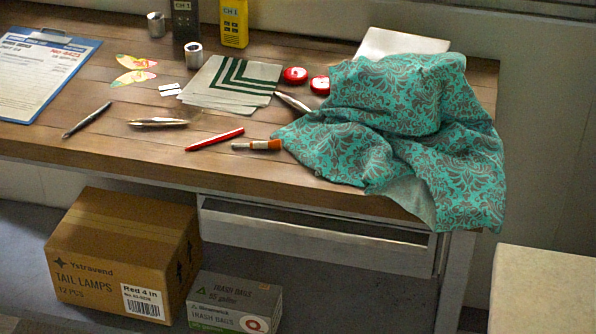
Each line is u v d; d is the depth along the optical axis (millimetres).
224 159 1598
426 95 1579
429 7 1824
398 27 1870
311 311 2199
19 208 2495
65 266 2120
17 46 1889
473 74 1808
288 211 1635
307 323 2170
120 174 1633
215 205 1648
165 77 1803
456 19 1824
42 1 2053
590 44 1786
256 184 1566
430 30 1856
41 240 2395
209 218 1651
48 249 2097
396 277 2287
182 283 2187
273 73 1796
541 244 2162
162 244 2104
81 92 1762
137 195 2398
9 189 2512
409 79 1590
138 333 2150
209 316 2108
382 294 2242
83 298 2185
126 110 1715
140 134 1656
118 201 2222
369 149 1561
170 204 2213
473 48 1858
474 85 1778
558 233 2127
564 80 1854
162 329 2156
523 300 1178
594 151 1950
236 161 1593
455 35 1849
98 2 2016
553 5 1779
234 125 1676
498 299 1179
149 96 1751
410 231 1593
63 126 1676
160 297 2096
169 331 2151
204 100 1733
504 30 1814
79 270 2115
